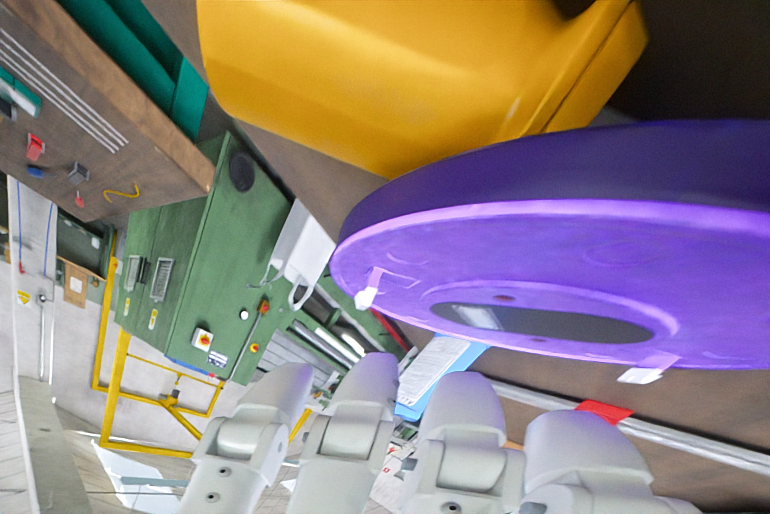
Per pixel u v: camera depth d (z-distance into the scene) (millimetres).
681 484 245
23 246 3136
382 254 64
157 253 1772
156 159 415
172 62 372
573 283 55
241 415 54
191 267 1518
